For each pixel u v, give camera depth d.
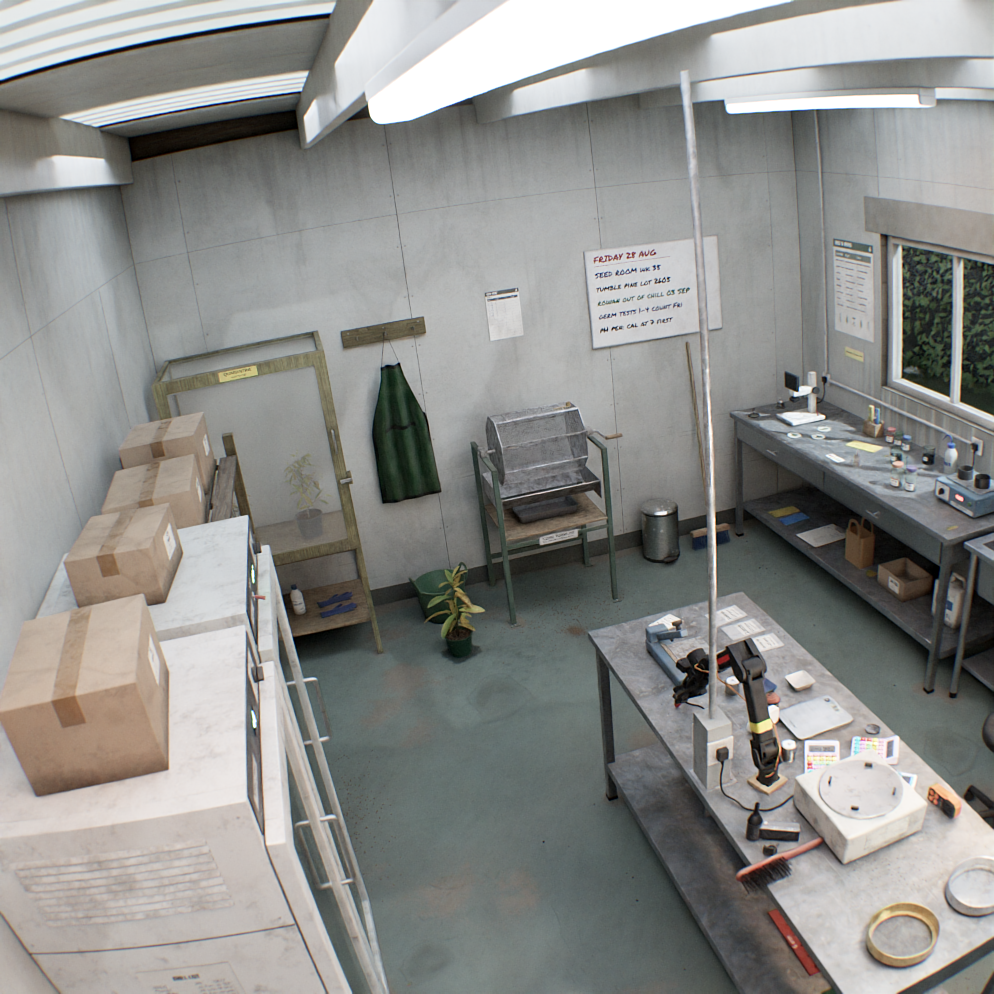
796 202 5.509
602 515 5.262
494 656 5.029
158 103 3.215
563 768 4.050
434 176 4.902
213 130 4.537
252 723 1.692
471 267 5.144
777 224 5.530
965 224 4.000
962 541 3.823
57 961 1.447
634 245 5.325
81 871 1.384
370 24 1.297
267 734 1.767
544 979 2.918
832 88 3.190
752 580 5.454
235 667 1.819
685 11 0.403
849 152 4.807
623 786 3.568
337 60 1.901
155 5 1.444
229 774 1.482
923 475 4.438
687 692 2.839
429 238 5.022
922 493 4.237
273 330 4.978
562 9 0.468
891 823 2.161
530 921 3.198
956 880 2.016
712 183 5.325
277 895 1.502
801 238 5.579
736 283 5.605
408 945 3.137
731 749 2.521
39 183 2.505
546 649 5.033
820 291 5.515
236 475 3.694
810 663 3.099
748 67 2.040
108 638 1.577
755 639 3.291
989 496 3.861
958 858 2.093
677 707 2.980
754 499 6.001
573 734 4.281
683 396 5.790
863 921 1.979
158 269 4.683
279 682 2.060
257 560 2.578
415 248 5.023
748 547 5.871
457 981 2.949
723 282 5.579
